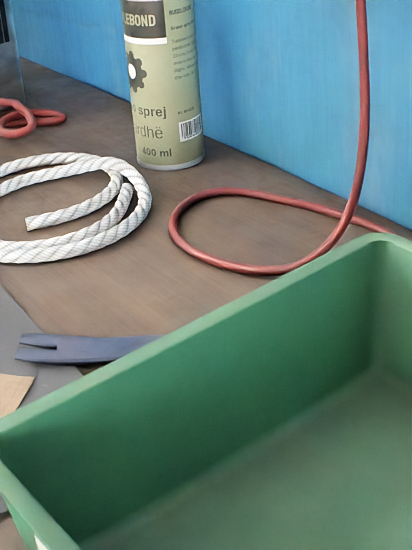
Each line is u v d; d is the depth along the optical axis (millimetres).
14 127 906
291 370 456
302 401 471
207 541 402
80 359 529
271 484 432
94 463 388
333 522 406
